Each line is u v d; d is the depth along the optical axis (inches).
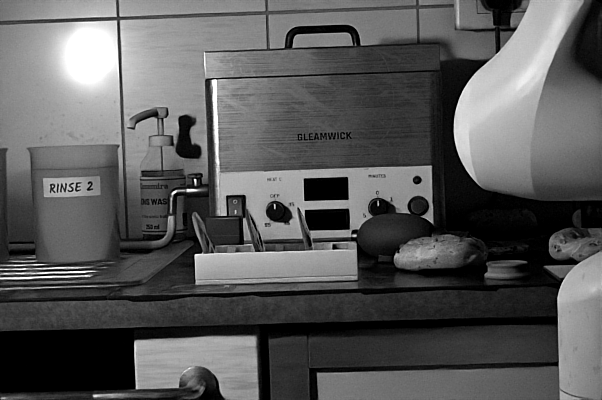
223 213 58.86
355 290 46.24
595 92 35.53
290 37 61.94
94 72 69.60
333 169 58.57
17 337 70.83
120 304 46.54
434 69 58.29
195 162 69.63
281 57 58.54
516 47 36.76
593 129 35.50
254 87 58.58
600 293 35.78
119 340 70.61
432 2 68.67
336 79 58.41
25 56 69.70
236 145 58.75
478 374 47.02
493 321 47.47
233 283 48.70
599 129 35.44
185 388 44.97
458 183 69.13
